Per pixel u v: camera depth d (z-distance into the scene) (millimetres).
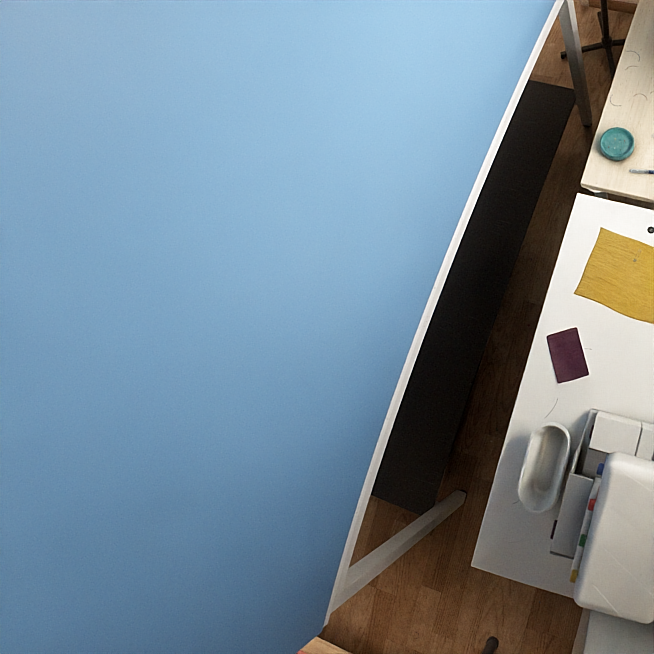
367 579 919
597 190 1137
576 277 1051
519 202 1647
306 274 546
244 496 499
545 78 2072
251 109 400
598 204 1101
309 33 441
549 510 914
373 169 627
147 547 354
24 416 236
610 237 1076
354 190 598
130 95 276
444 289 1561
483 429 1650
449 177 859
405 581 1497
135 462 339
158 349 355
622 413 967
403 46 608
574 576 660
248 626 521
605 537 645
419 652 1425
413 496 1372
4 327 218
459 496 1518
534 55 1131
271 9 383
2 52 188
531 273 1814
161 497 372
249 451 500
